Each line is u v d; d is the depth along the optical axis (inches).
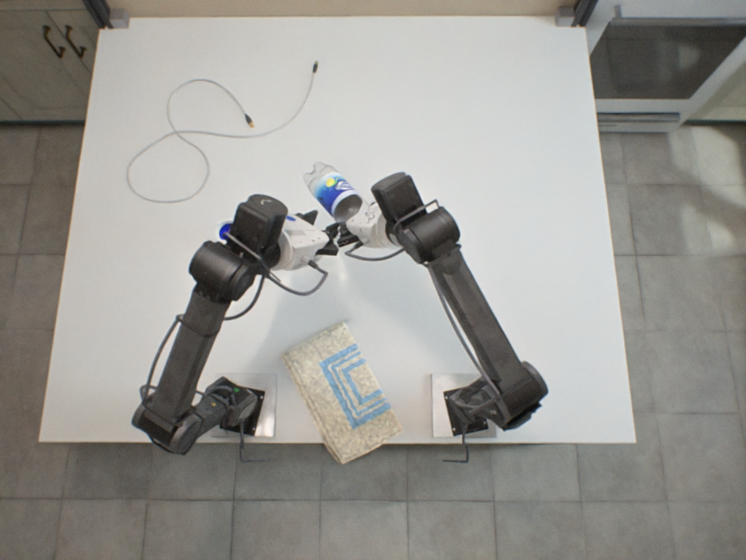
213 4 60.51
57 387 51.60
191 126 58.62
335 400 50.80
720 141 92.98
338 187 44.02
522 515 78.00
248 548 77.16
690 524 77.50
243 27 61.82
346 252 37.62
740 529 77.27
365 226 37.76
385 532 77.57
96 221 55.90
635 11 65.93
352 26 61.74
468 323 32.99
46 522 78.21
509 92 59.40
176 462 80.21
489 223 55.52
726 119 88.50
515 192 56.37
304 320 53.09
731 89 81.23
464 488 79.00
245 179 56.97
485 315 33.08
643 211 89.79
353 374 51.40
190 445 35.84
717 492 78.57
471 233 55.26
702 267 87.26
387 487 79.11
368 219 38.29
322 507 78.48
